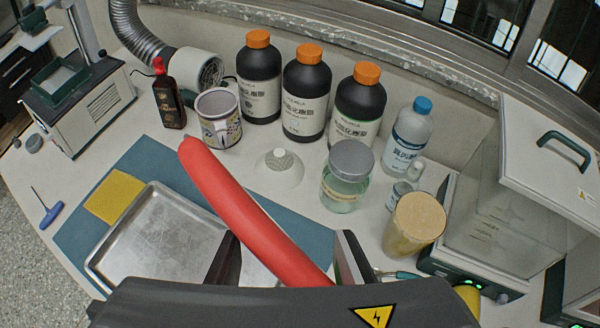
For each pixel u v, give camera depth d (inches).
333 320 2.49
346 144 19.02
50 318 36.77
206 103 23.88
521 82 17.81
